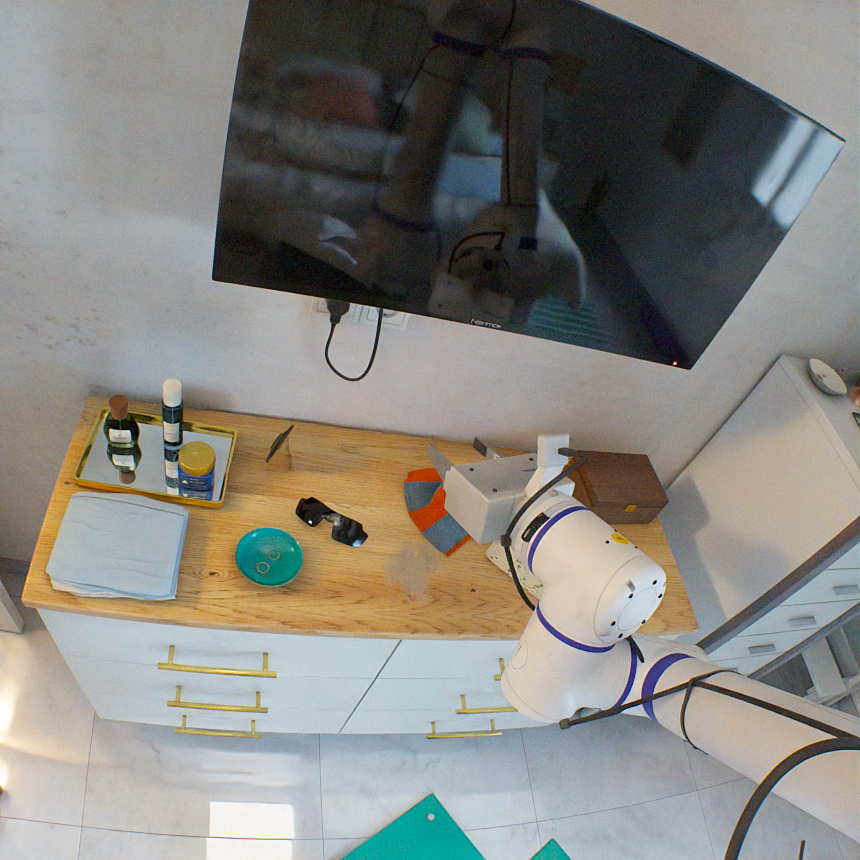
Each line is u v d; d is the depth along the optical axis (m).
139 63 0.651
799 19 0.671
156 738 1.352
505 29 0.519
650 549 1.216
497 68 0.549
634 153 0.631
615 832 1.517
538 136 0.609
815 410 1.072
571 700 0.629
